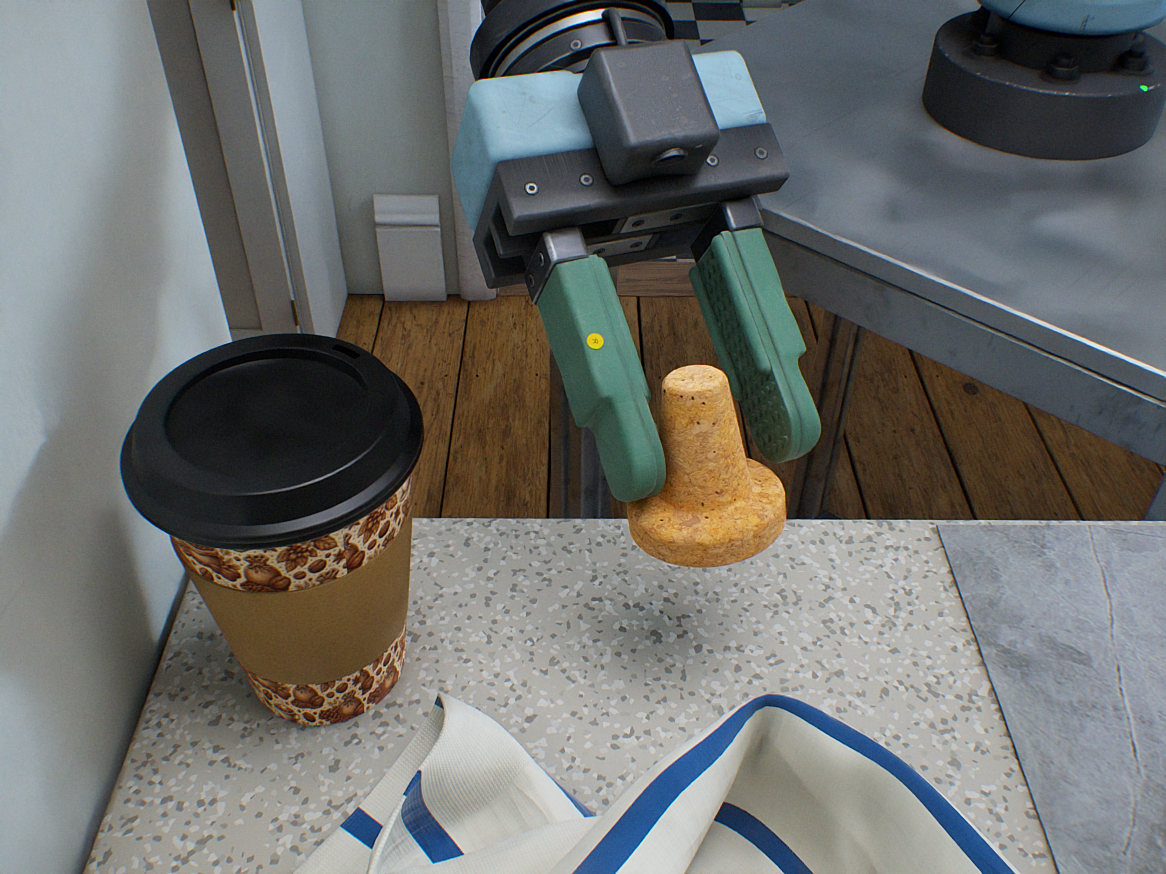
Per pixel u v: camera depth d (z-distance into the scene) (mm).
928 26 908
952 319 624
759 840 314
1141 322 585
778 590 414
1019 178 707
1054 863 333
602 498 1011
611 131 321
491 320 2116
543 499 1740
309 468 290
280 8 1679
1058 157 725
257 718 368
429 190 2034
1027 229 658
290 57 1738
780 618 404
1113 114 708
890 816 278
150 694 376
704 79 354
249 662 344
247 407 313
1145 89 704
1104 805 346
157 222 393
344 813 342
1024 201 684
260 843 335
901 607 408
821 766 288
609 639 395
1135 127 722
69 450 325
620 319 332
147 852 332
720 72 357
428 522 439
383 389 316
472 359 2020
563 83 340
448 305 2153
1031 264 628
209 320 448
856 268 652
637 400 324
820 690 379
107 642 352
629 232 357
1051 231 656
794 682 382
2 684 288
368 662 351
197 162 1678
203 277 441
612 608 406
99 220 345
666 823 268
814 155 729
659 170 336
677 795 272
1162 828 340
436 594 410
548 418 1894
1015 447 1849
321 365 331
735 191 350
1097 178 708
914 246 642
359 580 318
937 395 1954
